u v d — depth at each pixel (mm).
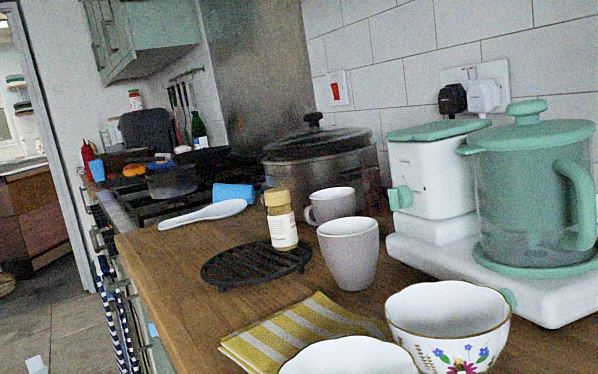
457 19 838
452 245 588
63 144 3249
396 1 963
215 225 1065
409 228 640
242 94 1867
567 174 430
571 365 404
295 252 753
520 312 464
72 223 3359
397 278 627
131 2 2006
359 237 576
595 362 403
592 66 655
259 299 636
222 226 1045
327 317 530
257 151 1873
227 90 2013
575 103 688
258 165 1757
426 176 583
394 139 604
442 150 572
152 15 2047
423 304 463
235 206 1169
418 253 601
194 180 1335
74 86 3239
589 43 651
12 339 2907
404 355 358
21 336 2927
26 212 4047
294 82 1449
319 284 649
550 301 433
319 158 882
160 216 1284
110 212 1467
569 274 462
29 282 3973
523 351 434
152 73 3271
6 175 3875
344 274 596
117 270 1806
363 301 579
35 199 4163
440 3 864
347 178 860
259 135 1812
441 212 587
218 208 1173
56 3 3141
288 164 907
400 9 958
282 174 921
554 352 425
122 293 1068
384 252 725
